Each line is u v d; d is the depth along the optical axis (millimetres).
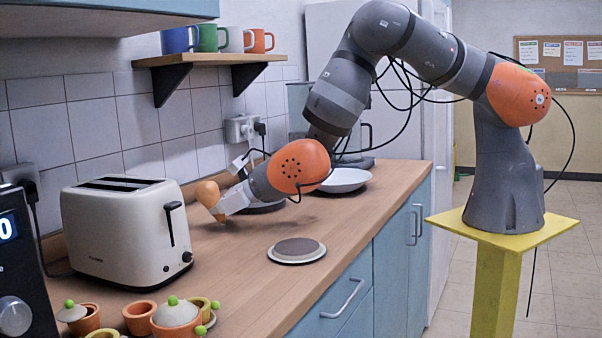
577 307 2047
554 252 2738
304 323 747
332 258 878
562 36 4172
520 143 1103
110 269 768
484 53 1003
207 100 1407
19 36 790
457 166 5078
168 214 782
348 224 1072
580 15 4044
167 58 1045
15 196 407
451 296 2330
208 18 906
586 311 1995
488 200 1098
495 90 984
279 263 869
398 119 1841
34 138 872
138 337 619
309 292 746
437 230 1977
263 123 1573
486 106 1030
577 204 3656
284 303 710
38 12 596
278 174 996
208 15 878
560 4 4119
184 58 1027
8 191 400
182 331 531
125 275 755
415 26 900
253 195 1044
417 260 1619
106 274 777
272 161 1013
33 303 425
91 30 865
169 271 789
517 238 1034
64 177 948
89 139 1007
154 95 1189
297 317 707
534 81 970
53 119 913
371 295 1101
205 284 791
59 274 820
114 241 746
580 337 1794
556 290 2250
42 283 437
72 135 962
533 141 4589
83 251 794
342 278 902
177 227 811
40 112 882
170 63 1074
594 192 3960
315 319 789
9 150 820
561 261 2593
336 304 880
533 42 4342
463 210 1229
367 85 981
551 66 4308
